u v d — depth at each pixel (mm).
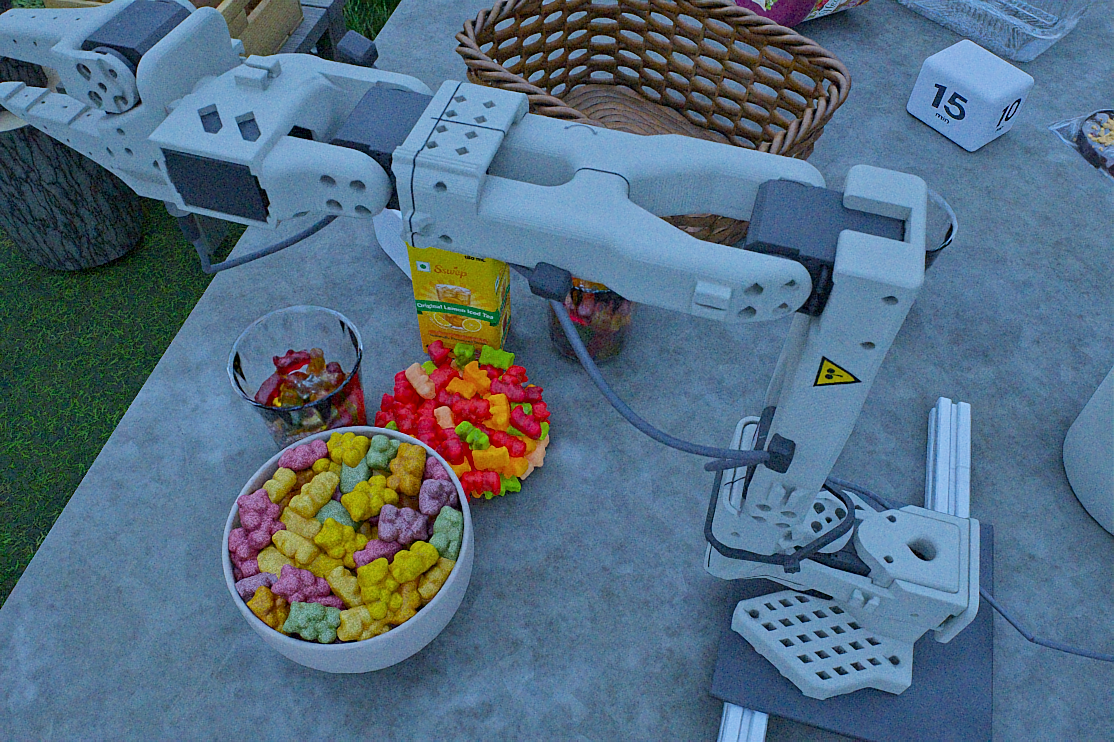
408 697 428
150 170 288
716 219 557
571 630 451
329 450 430
